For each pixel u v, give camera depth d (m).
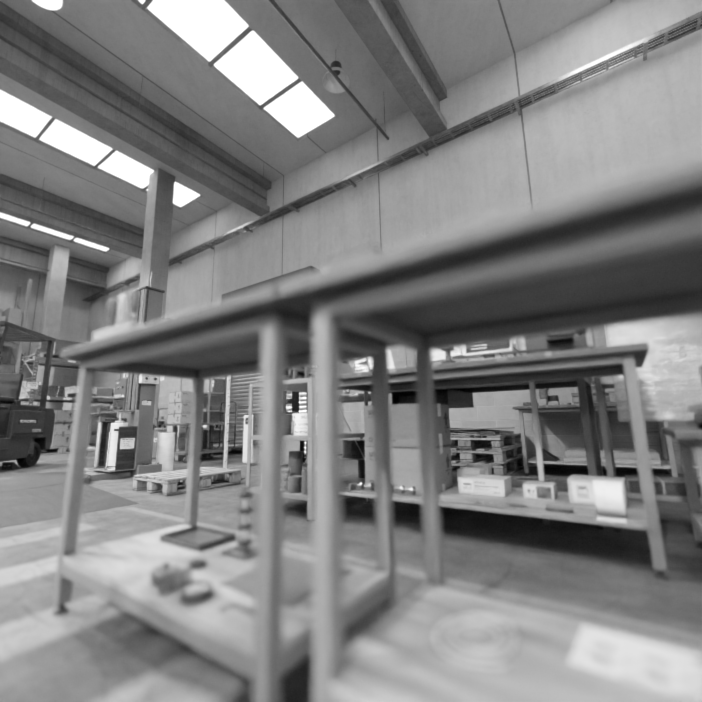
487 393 5.460
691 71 4.607
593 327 0.889
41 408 6.235
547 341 1.809
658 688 0.605
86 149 7.990
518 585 1.413
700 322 4.238
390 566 1.095
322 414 0.719
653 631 1.094
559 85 5.484
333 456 0.707
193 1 5.232
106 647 1.059
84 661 0.998
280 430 0.810
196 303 10.125
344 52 5.882
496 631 0.766
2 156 8.012
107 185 9.033
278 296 0.763
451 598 0.924
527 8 5.295
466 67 6.165
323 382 0.728
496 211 5.759
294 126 7.462
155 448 7.186
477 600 0.911
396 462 2.354
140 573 1.112
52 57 5.651
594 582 1.428
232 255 9.495
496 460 4.112
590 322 0.885
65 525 1.291
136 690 0.885
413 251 0.596
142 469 4.595
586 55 5.328
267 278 8.601
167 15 5.405
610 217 0.481
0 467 5.971
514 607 0.874
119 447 4.462
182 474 3.653
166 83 6.365
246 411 8.262
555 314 0.922
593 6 5.283
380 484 1.139
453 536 2.025
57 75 5.677
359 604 0.958
